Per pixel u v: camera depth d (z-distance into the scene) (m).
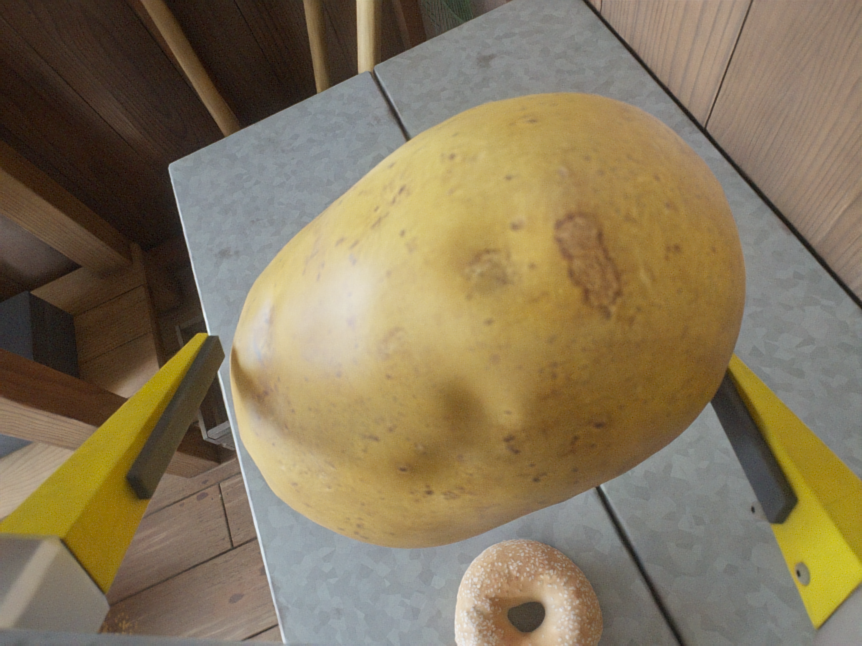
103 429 0.080
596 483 0.079
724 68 0.397
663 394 0.066
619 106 0.071
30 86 1.127
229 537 1.270
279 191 0.512
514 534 0.355
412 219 0.068
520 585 0.321
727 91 0.404
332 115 0.537
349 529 0.096
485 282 0.062
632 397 0.065
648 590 0.330
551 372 0.063
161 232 1.585
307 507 0.096
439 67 0.534
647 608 0.324
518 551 0.330
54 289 1.388
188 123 1.331
